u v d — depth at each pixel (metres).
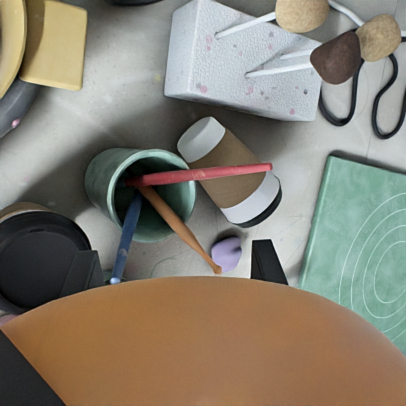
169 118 0.353
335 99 0.459
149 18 0.325
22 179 0.300
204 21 0.298
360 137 0.496
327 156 0.470
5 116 0.212
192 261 0.399
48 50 0.206
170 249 0.382
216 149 0.326
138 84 0.332
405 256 0.591
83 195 0.327
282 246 0.463
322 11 0.216
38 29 0.201
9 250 0.207
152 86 0.339
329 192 0.472
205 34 0.301
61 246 0.221
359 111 0.485
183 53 0.312
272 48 0.337
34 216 0.218
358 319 0.051
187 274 0.399
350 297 0.538
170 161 0.273
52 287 0.225
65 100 0.304
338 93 0.459
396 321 0.616
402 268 0.593
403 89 0.521
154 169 0.322
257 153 0.414
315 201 0.476
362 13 0.453
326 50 0.237
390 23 0.248
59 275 0.225
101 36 0.308
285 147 0.433
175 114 0.356
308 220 0.477
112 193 0.249
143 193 0.295
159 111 0.347
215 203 0.367
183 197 0.289
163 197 0.316
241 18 0.315
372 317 0.578
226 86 0.320
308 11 0.213
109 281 0.325
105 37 0.310
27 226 0.208
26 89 0.215
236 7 0.366
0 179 0.292
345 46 0.230
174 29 0.328
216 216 0.403
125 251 0.217
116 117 0.328
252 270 0.083
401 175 0.543
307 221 0.476
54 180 0.312
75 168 0.319
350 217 0.503
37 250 0.215
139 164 0.341
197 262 0.403
